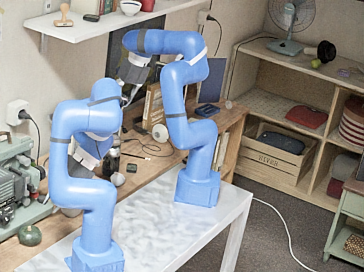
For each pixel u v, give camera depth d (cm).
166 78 197.1
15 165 189.6
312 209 369.7
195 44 201.3
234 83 377.8
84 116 160.3
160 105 263.2
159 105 262.5
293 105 393.2
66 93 237.2
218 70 295.7
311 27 381.2
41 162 230.4
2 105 206.8
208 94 299.7
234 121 291.0
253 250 325.0
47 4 206.9
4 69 201.4
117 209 204.8
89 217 165.3
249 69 392.1
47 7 207.4
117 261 169.2
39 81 220.1
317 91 391.1
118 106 164.2
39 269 171.9
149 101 254.9
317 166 367.3
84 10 212.1
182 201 214.1
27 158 186.2
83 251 170.1
